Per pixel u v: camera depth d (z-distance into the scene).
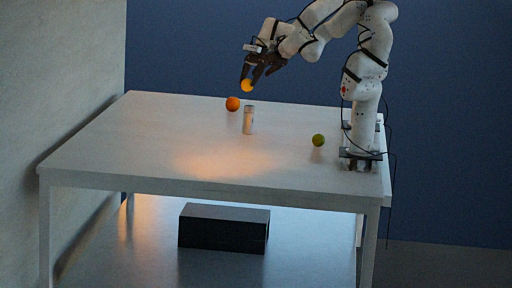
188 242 4.698
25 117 3.845
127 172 3.886
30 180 3.991
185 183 3.845
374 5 4.025
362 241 5.735
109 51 5.206
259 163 4.147
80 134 4.428
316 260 4.658
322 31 4.298
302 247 4.820
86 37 4.688
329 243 4.902
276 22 4.499
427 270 5.346
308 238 4.954
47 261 4.015
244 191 3.830
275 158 4.244
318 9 4.512
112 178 3.869
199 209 4.771
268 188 3.817
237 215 4.720
